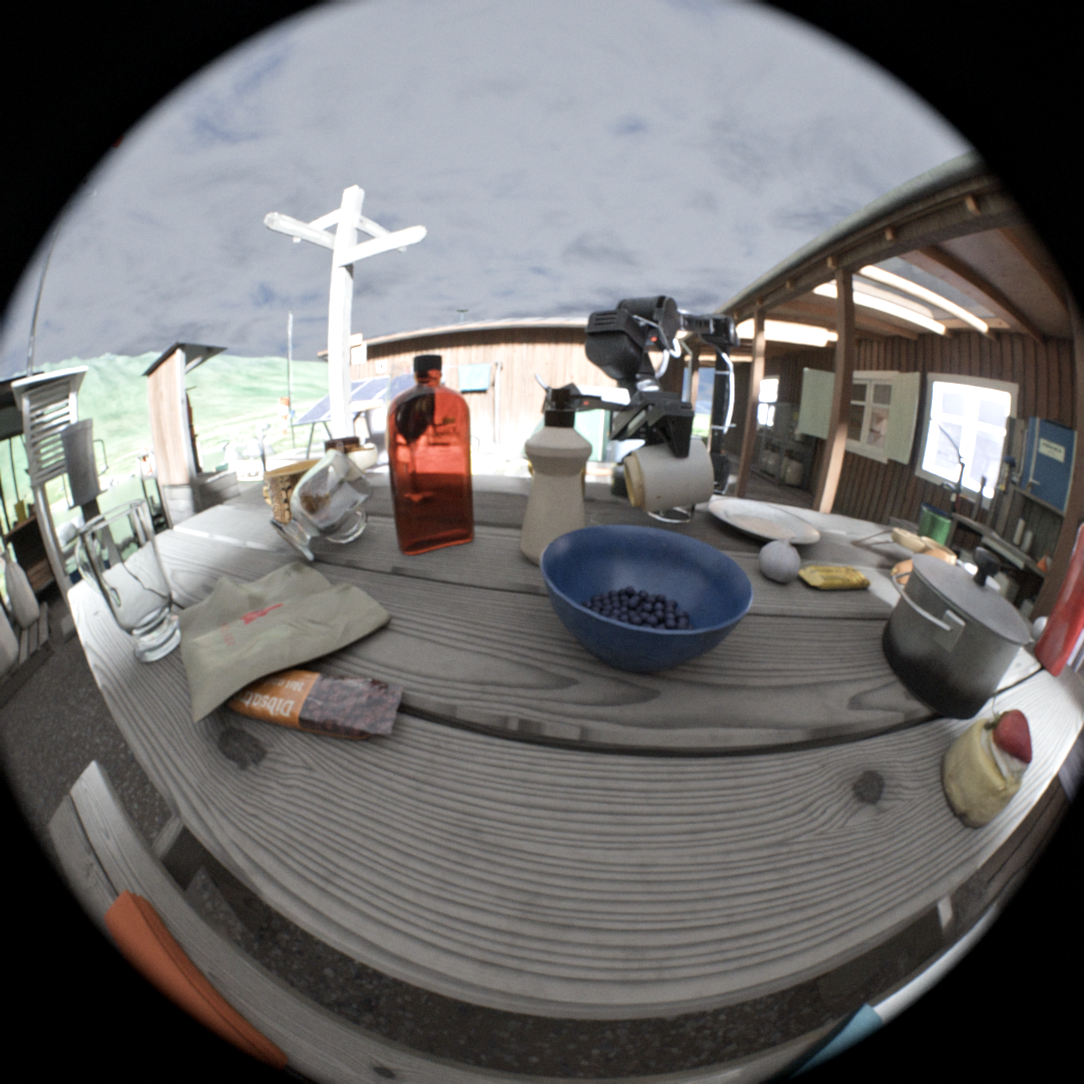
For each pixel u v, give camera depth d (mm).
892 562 374
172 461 1743
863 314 1750
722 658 219
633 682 203
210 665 137
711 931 61
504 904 82
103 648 125
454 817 118
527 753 155
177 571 278
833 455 1476
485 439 6773
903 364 1962
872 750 119
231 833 73
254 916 218
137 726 91
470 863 98
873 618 254
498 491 597
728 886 79
